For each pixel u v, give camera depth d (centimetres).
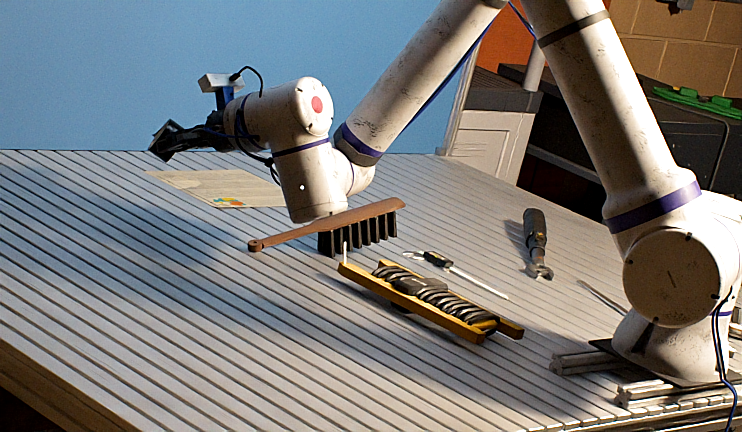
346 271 332.9
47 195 342.4
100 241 323.6
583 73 298.1
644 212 296.3
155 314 294.2
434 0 438.4
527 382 307.0
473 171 449.7
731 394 328.1
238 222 356.4
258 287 320.6
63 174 358.5
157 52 384.2
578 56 298.0
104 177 364.1
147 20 379.4
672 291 296.2
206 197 367.7
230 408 263.7
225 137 327.2
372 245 364.1
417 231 383.5
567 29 297.7
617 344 322.9
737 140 520.4
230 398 267.4
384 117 326.6
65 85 370.3
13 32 357.1
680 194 296.8
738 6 631.3
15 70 360.5
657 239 295.7
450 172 442.5
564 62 299.3
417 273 353.7
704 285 294.4
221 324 297.3
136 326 286.7
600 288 375.9
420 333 318.1
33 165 359.4
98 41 372.3
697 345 317.0
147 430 248.8
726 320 319.9
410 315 326.5
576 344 335.3
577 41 297.8
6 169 352.2
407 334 315.8
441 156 457.1
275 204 375.4
